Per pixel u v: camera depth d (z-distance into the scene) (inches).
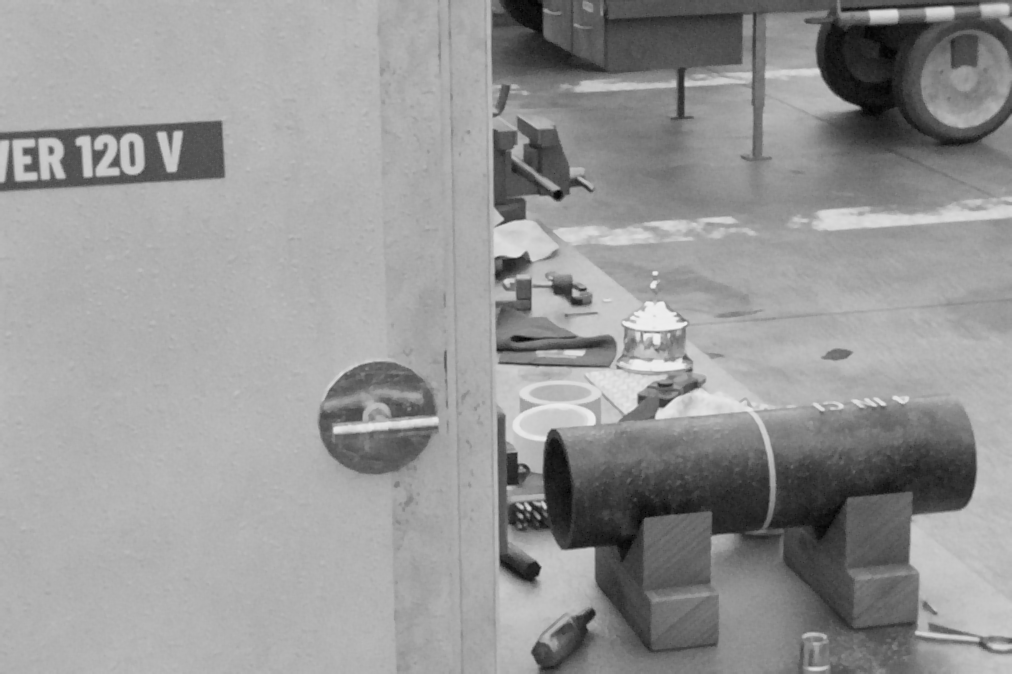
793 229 300.09
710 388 121.95
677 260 284.19
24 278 69.49
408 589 75.18
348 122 70.67
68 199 69.20
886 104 383.74
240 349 71.68
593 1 341.56
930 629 90.09
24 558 71.72
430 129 71.41
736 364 239.56
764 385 232.10
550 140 159.82
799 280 273.76
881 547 90.60
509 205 161.36
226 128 69.80
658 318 124.10
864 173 334.70
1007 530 190.92
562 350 129.17
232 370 71.79
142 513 72.27
